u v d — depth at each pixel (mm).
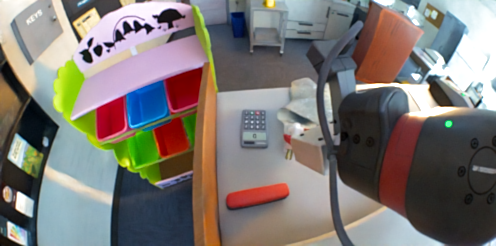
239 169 398
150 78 477
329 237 162
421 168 51
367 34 1593
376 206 308
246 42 2511
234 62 2147
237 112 512
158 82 756
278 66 2107
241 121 491
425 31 2157
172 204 1040
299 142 199
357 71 1838
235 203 294
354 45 2736
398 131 81
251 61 2166
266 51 2341
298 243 172
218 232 283
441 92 526
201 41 567
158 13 523
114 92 439
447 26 1259
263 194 309
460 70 1137
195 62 525
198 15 454
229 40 2556
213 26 2966
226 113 509
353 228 165
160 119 620
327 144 139
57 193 375
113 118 669
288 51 2365
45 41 311
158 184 1010
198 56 548
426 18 1967
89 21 696
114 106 694
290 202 343
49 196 303
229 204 293
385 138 88
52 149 426
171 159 1264
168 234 882
